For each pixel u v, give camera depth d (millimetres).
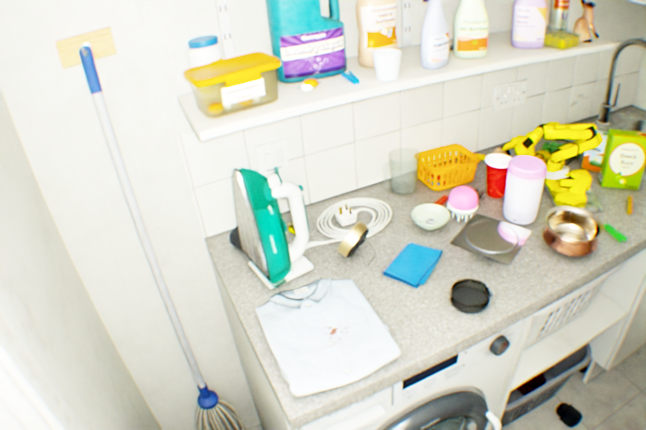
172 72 1020
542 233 1129
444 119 1417
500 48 1166
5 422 539
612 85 1575
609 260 1053
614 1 1482
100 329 1202
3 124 832
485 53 1094
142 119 1044
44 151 977
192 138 1116
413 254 1131
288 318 989
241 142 1177
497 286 1025
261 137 1193
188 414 1606
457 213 1210
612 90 1712
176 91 1046
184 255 1277
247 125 885
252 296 1071
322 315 989
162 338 1387
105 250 1165
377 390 874
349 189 1398
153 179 1130
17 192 819
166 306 1237
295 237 1241
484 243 1069
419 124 1389
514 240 1067
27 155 963
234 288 1098
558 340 1426
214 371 1550
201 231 1262
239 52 1062
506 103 1481
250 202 974
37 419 575
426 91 1336
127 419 1115
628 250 1080
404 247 1159
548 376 1832
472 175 1378
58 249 1024
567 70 1542
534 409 1720
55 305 854
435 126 1416
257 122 890
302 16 942
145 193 1138
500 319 946
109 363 1160
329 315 984
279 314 1000
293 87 1005
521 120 1565
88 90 957
